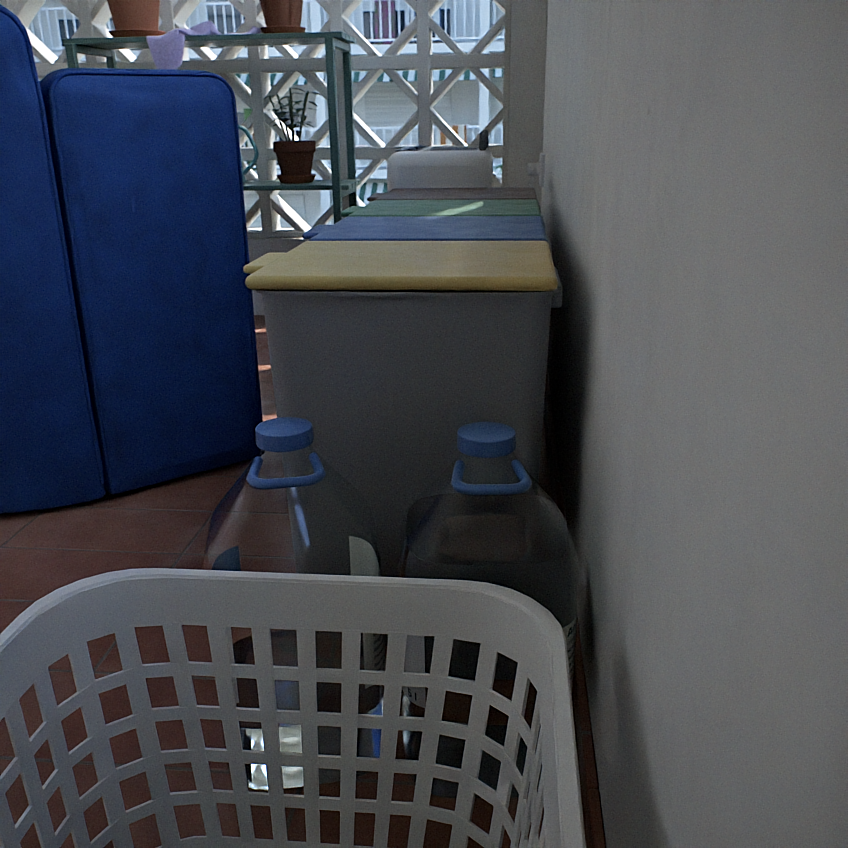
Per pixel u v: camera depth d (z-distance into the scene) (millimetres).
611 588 646
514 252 963
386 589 624
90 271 1276
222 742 857
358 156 2549
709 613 334
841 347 207
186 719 664
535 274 829
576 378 1032
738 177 305
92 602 627
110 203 1261
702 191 363
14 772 554
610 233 703
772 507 258
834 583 208
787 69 252
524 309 834
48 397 1291
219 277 1396
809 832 221
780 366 253
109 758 645
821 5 225
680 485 396
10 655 562
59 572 1185
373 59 2452
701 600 349
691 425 375
